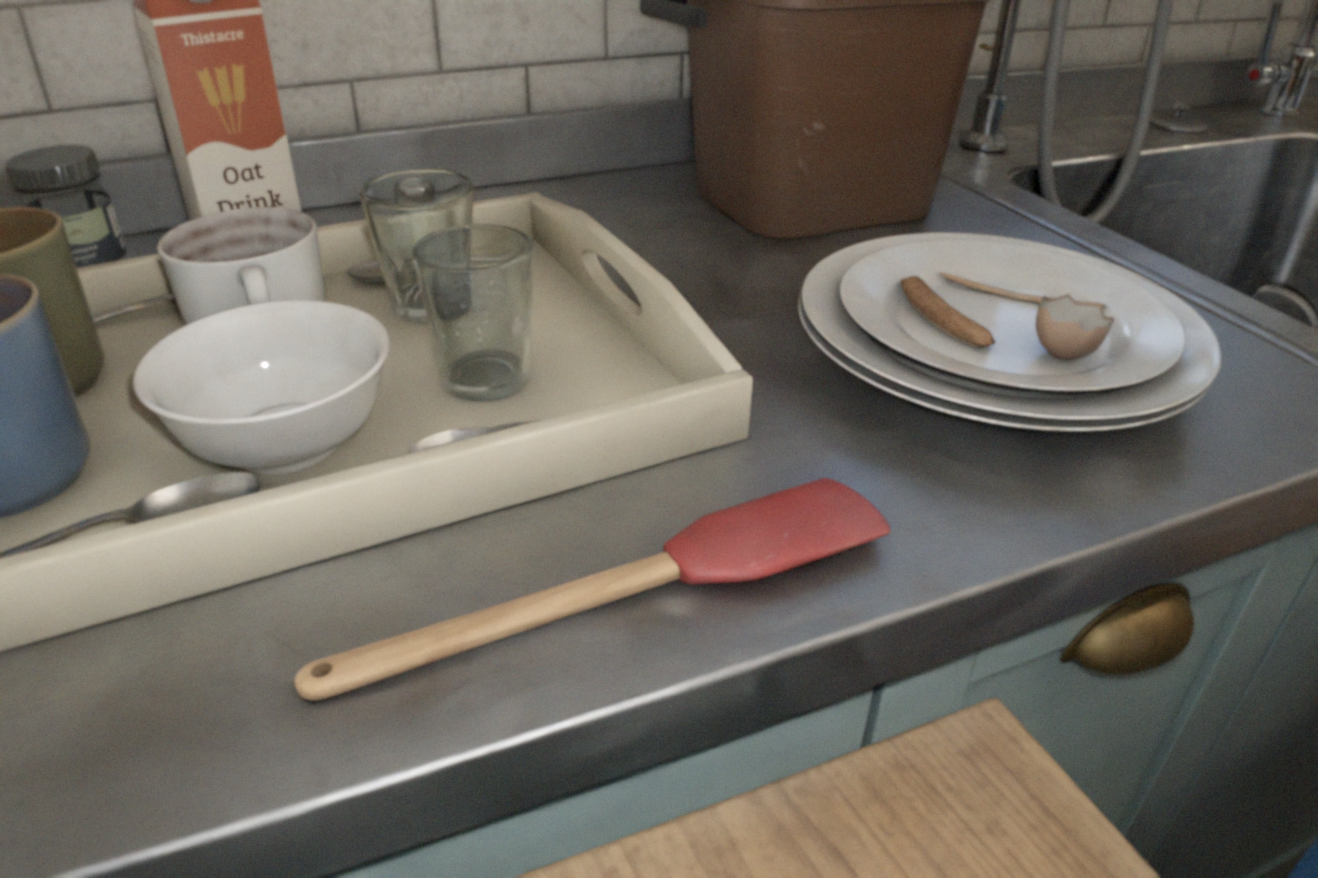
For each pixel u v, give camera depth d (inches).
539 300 24.94
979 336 21.76
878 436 20.20
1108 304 23.41
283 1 28.13
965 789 12.84
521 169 33.41
